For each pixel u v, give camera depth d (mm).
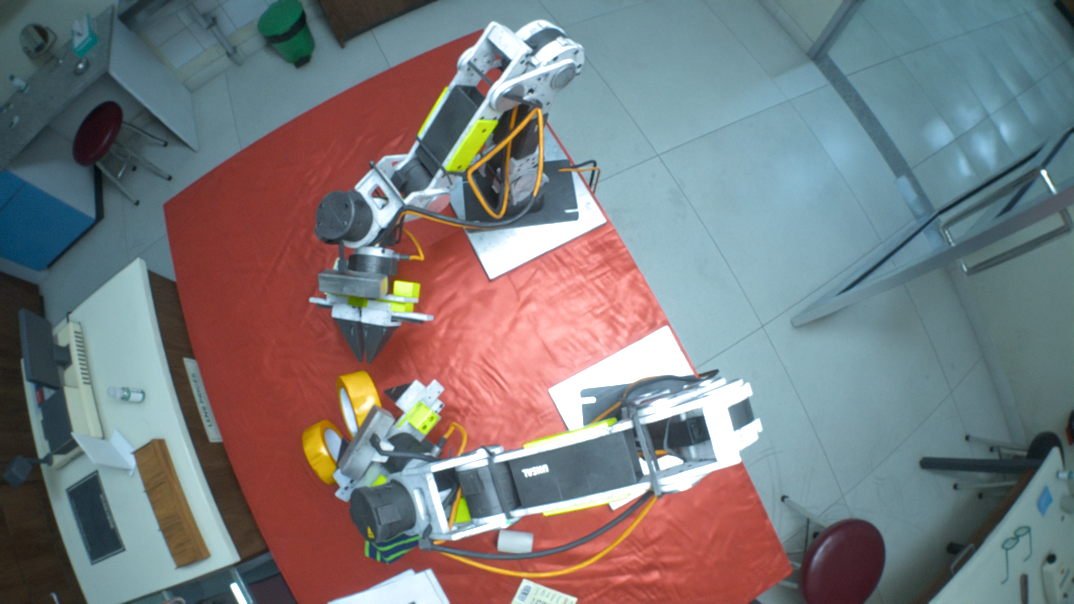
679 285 1811
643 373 859
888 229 1862
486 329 897
